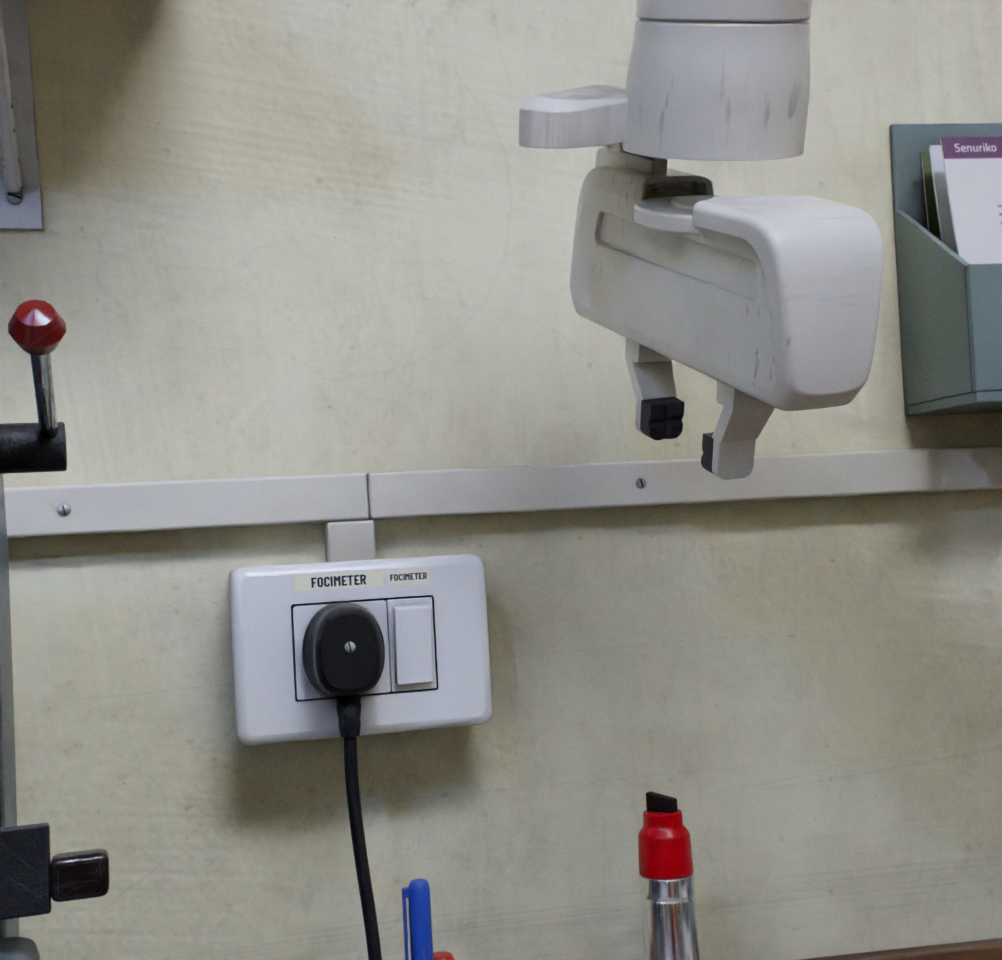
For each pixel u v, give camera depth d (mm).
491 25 828
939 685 875
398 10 816
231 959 772
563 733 819
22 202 762
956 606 880
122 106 779
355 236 804
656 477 822
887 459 856
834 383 577
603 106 625
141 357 774
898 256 878
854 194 876
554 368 828
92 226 772
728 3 587
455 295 816
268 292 792
